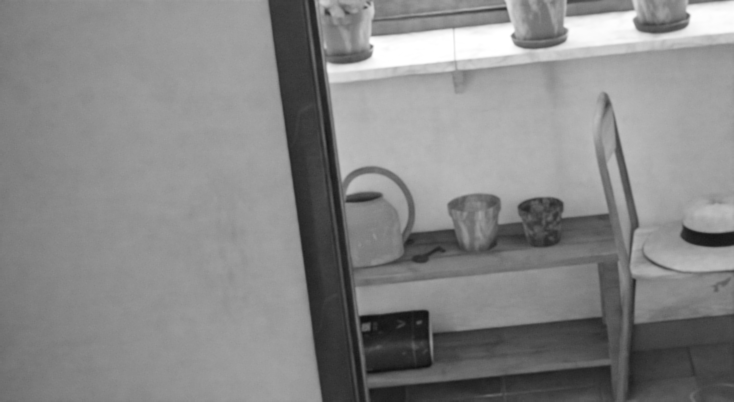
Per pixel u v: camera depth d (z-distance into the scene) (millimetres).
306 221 3477
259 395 3594
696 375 5728
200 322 3548
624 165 5499
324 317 3534
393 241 5563
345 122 5684
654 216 5786
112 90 3414
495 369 5606
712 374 5725
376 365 5627
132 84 3411
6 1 3363
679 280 5849
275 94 3420
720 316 5876
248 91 3418
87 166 3455
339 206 3531
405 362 5626
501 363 5637
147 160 3453
